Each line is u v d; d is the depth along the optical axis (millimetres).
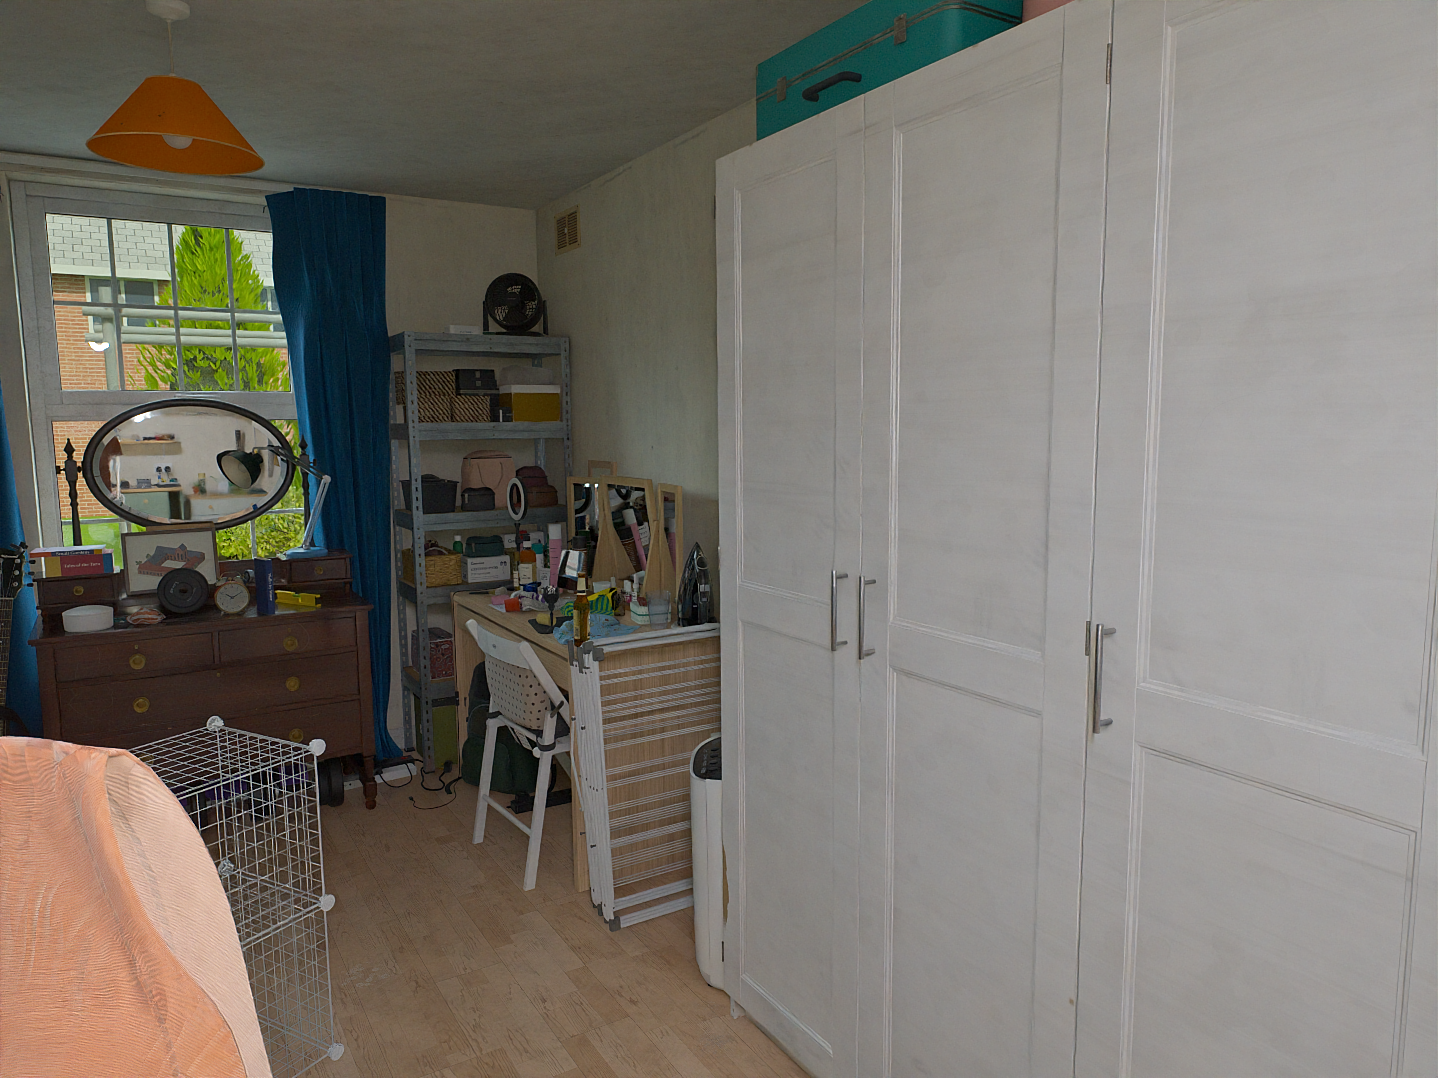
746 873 2225
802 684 1984
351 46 2478
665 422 3513
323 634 3476
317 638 3467
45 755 207
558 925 2790
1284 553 1139
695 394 3318
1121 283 1288
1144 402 1272
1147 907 1331
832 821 1927
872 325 1713
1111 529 1328
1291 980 1169
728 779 2249
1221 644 1214
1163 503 1267
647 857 2954
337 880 3077
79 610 3116
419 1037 2287
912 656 1687
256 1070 246
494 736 3337
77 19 2298
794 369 1930
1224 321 1181
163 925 235
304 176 3774
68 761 207
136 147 2320
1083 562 1371
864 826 1833
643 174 3520
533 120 3099
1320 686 1116
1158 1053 1333
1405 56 999
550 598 3128
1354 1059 1113
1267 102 1119
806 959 2044
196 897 237
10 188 3503
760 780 2146
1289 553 1135
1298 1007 1164
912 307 1635
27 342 3573
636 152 3480
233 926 241
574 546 3814
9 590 3301
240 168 2416
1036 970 1498
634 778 3039
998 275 1473
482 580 4095
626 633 3127
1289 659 1143
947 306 1567
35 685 3505
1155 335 1255
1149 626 1296
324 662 3487
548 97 2881
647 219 3518
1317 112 1074
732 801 2240
